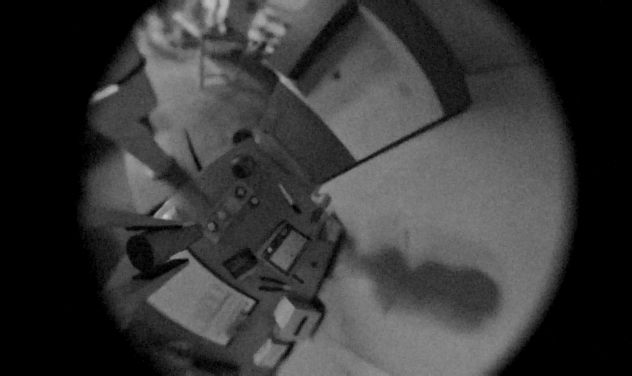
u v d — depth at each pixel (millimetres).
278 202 375
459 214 187
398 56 308
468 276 84
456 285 94
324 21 203
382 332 120
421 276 175
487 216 108
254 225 295
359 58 410
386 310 165
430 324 73
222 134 852
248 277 222
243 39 444
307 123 925
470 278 77
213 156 759
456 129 336
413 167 482
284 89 730
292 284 297
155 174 124
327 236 424
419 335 69
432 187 326
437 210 260
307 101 768
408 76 374
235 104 1000
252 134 922
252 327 144
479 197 148
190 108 546
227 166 279
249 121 1120
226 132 888
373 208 518
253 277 231
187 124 541
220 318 104
